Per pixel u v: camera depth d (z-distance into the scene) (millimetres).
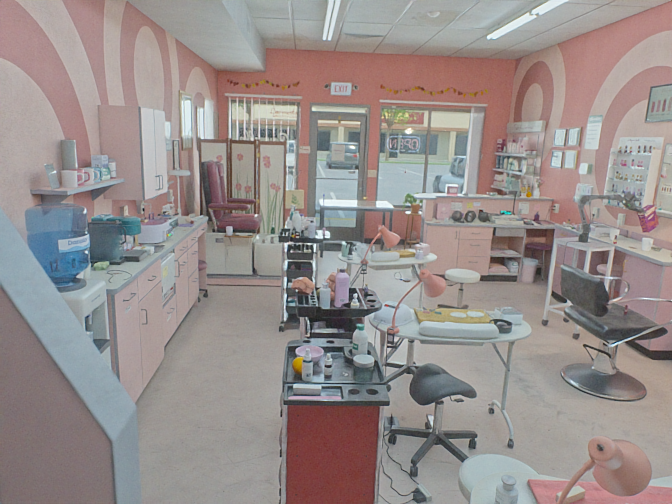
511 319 2915
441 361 4032
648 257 4181
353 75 7909
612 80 5435
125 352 2867
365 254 4255
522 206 6672
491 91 8067
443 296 5749
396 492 2506
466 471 1930
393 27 6068
